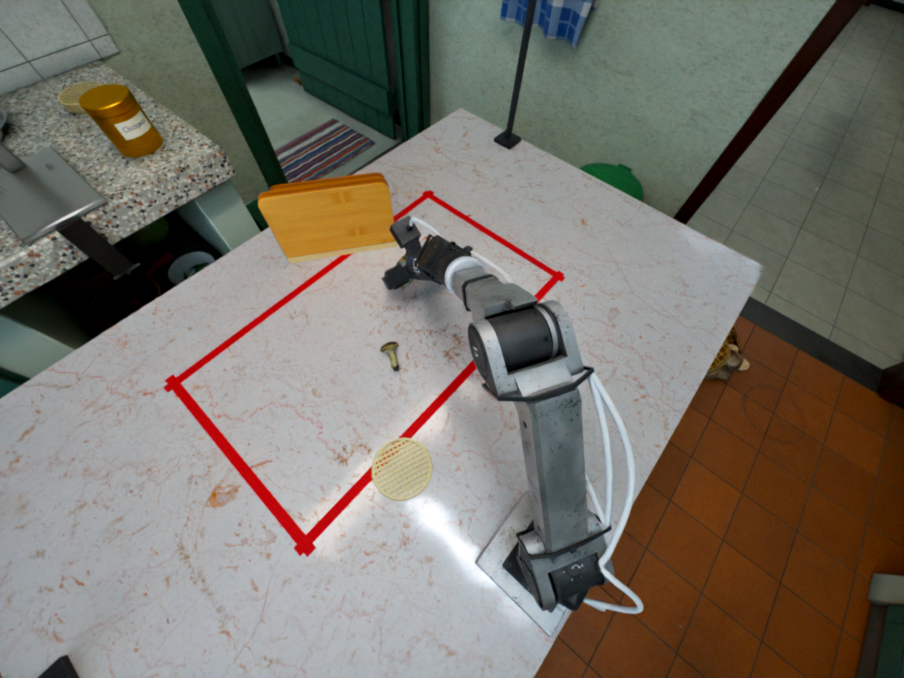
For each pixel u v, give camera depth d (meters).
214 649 0.475
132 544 0.530
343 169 2.051
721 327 0.747
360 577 0.519
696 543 1.192
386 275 0.666
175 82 1.085
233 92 1.210
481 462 0.602
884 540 1.210
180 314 0.723
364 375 0.671
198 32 1.047
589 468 0.603
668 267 0.821
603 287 0.788
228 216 0.912
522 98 1.623
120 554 0.523
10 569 0.509
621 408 0.655
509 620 0.500
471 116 1.087
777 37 1.003
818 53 0.966
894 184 2.152
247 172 1.425
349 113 2.277
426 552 0.537
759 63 1.062
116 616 0.488
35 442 0.595
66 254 0.663
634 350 0.714
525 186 0.940
